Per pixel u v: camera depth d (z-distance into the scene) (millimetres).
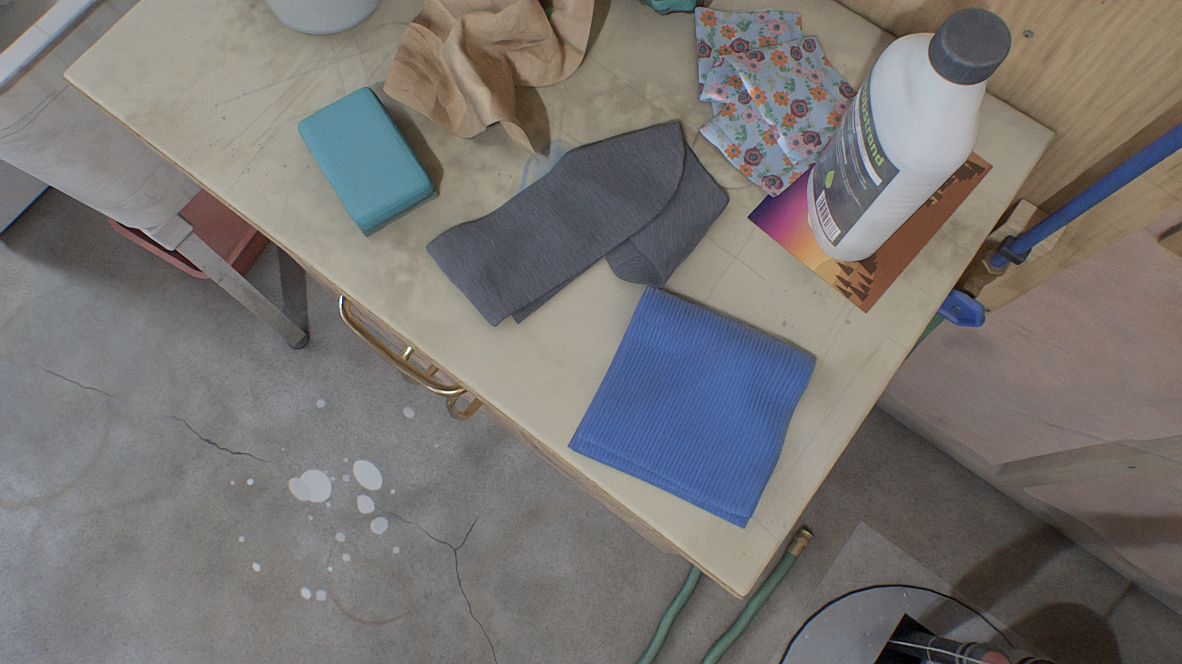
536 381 622
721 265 647
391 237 656
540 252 642
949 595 1392
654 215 650
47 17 714
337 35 708
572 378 623
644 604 1391
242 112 688
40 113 761
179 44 706
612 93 690
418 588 1401
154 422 1484
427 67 680
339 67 699
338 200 665
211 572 1411
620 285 643
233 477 1455
